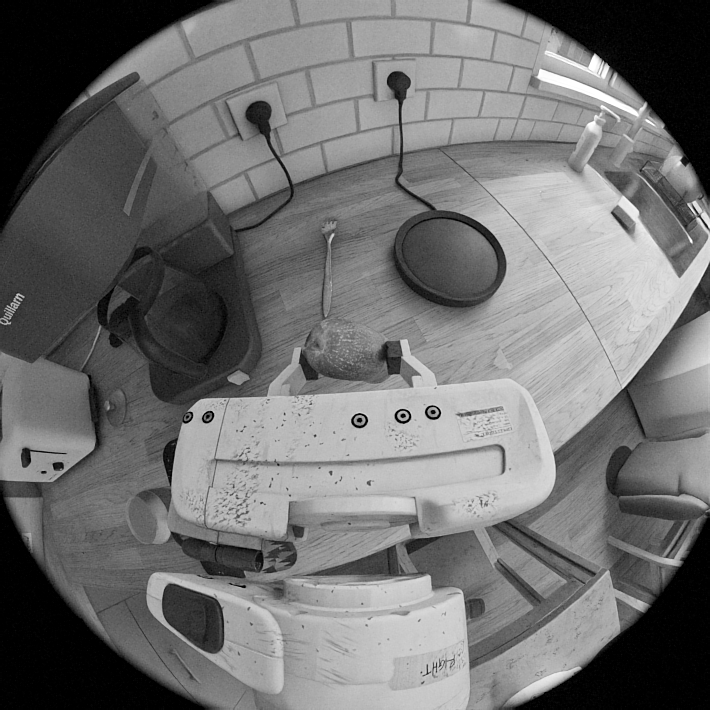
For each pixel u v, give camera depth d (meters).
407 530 0.269
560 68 0.308
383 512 0.085
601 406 0.286
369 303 0.356
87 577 0.230
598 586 0.184
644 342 0.305
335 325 0.142
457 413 0.122
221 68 0.181
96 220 0.086
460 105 0.360
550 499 0.997
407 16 0.168
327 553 0.265
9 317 0.066
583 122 0.408
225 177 0.357
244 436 0.121
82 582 0.222
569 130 0.444
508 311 0.339
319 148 0.385
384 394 0.134
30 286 0.068
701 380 0.530
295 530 0.116
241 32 0.141
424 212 0.373
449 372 0.321
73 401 0.284
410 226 0.372
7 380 0.166
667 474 0.552
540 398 0.301
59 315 0.098
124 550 0.261
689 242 0.385
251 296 0.374
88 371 0.367
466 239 0.361
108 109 0.073
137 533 0.167
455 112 0.377
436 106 0.357
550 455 0.095
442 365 0.324
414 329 0.341
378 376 0.211
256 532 0.090
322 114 0.321
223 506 0.096
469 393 0.129
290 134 0.337
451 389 0.132
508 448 0.106
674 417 0.729
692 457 0.458
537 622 0.196
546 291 0.345
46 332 0.098
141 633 0.301
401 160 0.438
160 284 0.206
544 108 0.370
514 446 0.106
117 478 0.301
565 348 0.317
